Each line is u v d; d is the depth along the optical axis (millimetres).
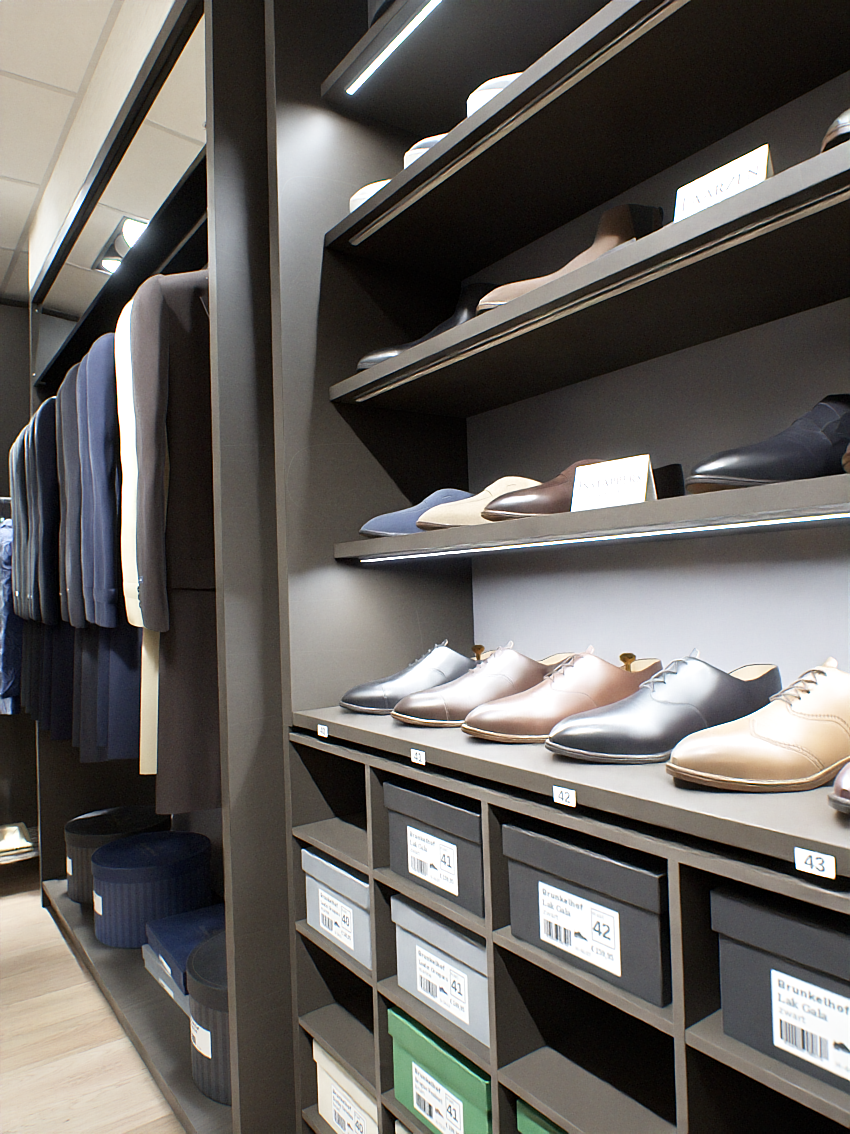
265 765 1366
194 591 1430
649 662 1089
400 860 1070
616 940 752
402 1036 1054
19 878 3203
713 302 946
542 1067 883
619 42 868
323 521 1359
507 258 1454
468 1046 930
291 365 1337
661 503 800
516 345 1093
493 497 1169
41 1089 1797
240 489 1364
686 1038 673
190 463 1441
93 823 2794
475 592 1540
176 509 1433
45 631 2356
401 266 1480
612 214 1085
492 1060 887
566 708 994
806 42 883
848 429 785
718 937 708
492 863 891
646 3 817
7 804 3462
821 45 889
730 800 694
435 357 1137
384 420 1444
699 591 1123
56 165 2551
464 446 1554
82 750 1905
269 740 1373
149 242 2571
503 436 1468
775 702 770
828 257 820
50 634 2350
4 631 2980
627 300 931
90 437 1705
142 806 3005
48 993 2249
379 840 1107
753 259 820
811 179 667
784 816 641
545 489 1032
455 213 1276
